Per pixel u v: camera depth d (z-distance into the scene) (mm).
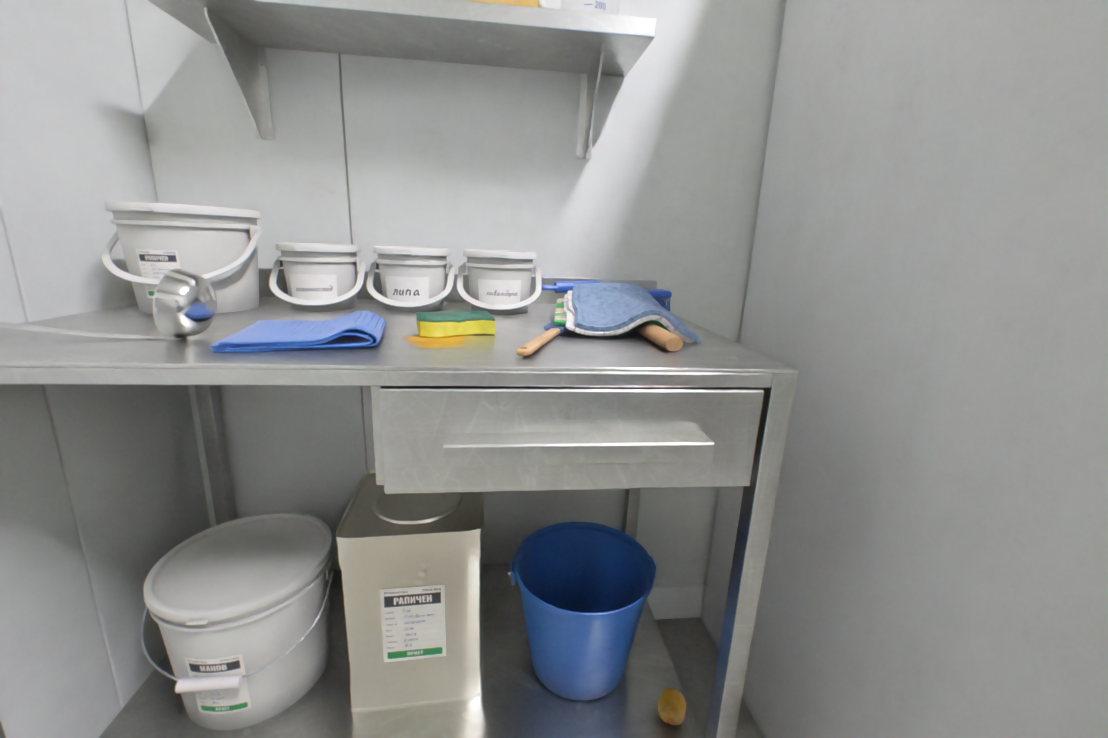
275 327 621
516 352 553
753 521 603
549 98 971
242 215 767
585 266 1065
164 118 907
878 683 702
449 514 824
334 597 1086
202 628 715
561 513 1217
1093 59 453
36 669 707
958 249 586
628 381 536
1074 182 467
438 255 857
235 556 842
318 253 811
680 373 541
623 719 833
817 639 838
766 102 1019
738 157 1041
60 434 741
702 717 1049
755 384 554
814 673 845
